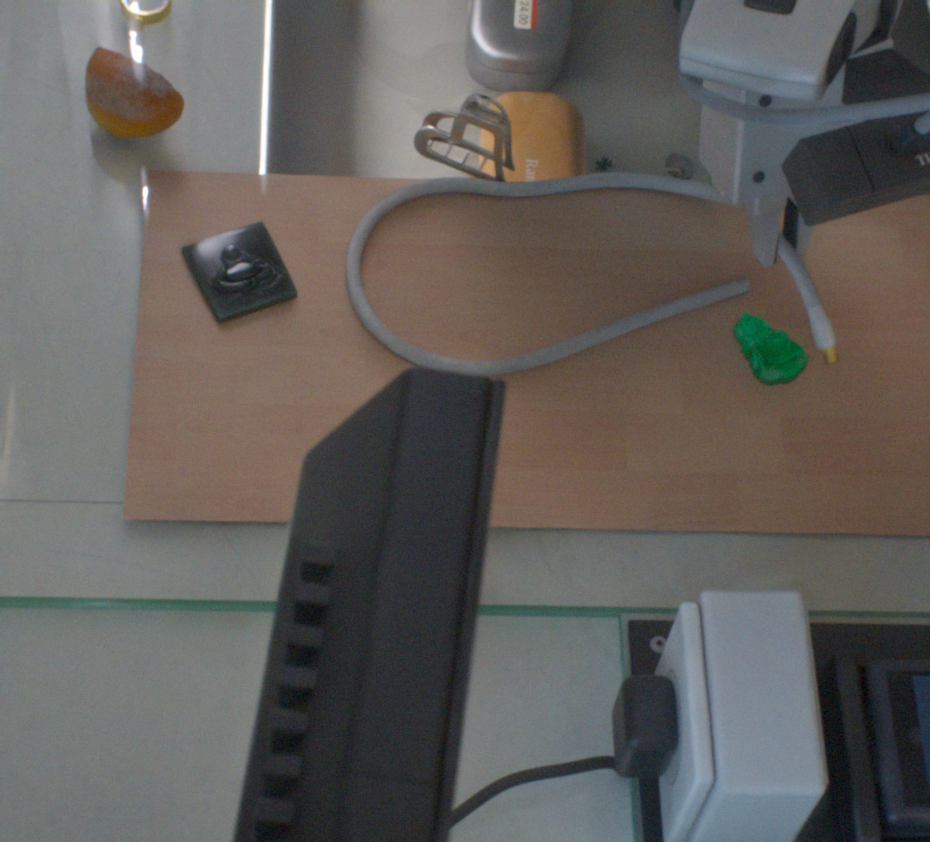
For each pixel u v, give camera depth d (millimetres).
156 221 1090
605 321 1080
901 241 1124
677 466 1037
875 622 1009
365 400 1042
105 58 1095
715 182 984
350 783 486
